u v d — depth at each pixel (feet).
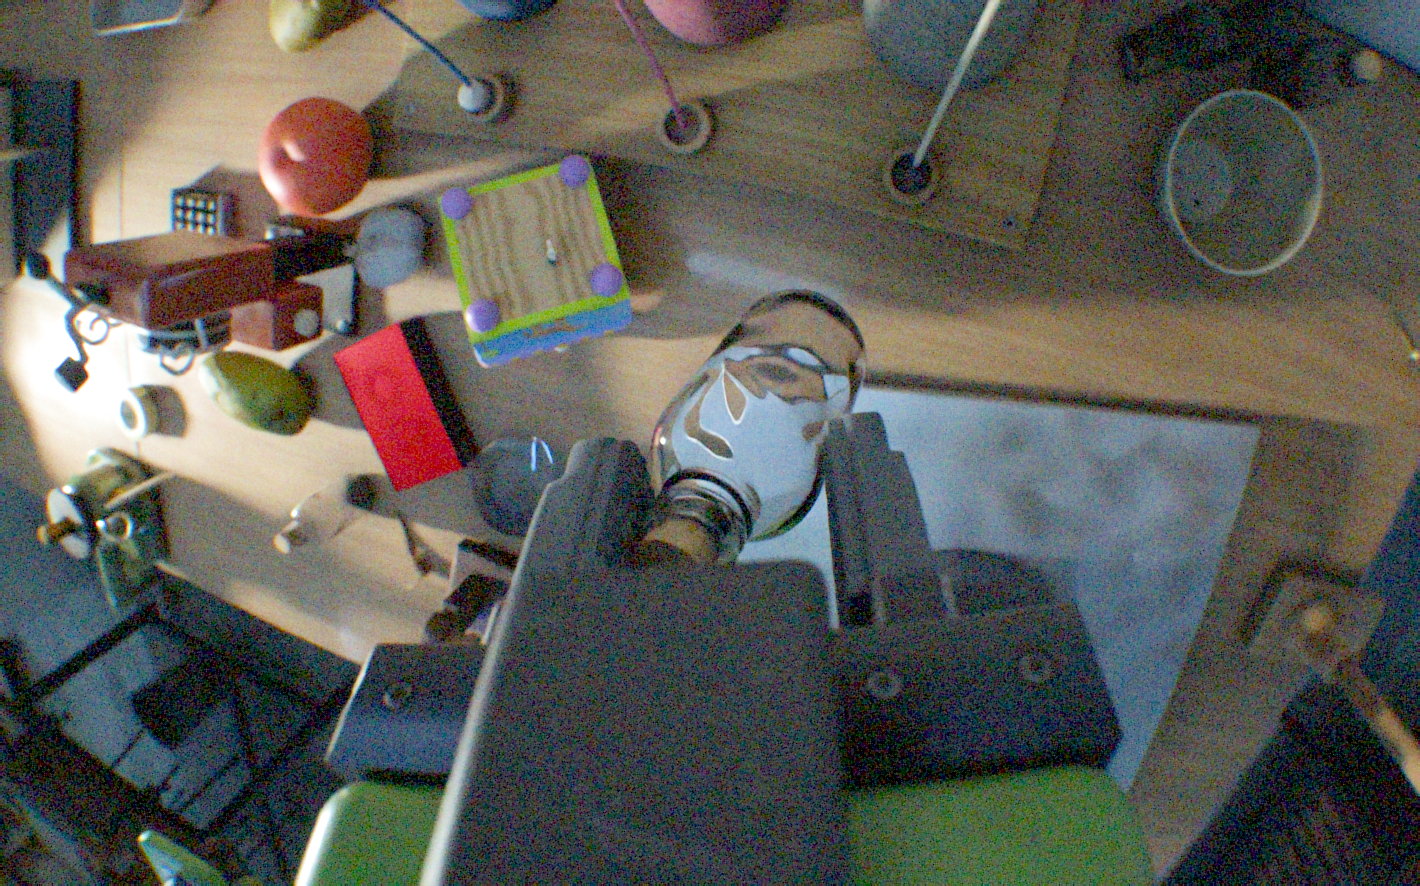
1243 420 1.341
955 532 1.515
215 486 2.043
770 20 1.211
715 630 0.195
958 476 1.473
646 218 1.486
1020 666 0.241
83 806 4.450
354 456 1.861
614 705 0.180
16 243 1.883
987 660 0.247
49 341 2.057
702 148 1.331
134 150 1.708
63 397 2.127
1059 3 1.122
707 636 0.194
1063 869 0.178
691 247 1.488
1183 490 1.371
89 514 1.920
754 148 1.338
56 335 2.036
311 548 2.019
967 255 1.374
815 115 1.294
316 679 6.462
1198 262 1.265
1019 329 1.398
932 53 1.018
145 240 1.219
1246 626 1.466
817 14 1.228
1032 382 1.426
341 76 1.512
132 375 1.987
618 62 1.332
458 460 1.671
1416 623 3.951
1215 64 1.062
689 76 1.316
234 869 0.899
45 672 8.517
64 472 2.268
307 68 1.521
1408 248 1.124
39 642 8.220
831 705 0.174
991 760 0.217
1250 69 1.112
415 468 1.708
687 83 1.321
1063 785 0.201
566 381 1.648
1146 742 1.588
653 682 0.184
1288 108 0.940
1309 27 1.045
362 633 2.090
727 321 1.524
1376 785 3.364
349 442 1.849
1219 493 1.353
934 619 0.270
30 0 1.619
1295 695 4.369
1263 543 1.412
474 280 1.261
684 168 1.379
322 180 1.385
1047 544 1.478
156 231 1.779
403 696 0.274
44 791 4.006
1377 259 1.153
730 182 1.426
